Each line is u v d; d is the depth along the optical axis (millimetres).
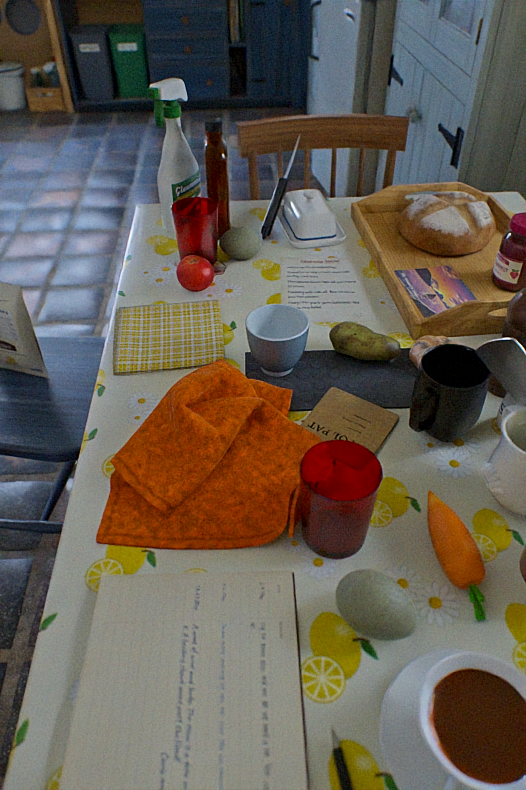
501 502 657
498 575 624
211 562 638
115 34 3952
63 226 2921
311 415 798
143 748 495
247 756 490
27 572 1492
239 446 729
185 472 691
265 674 540
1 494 1678
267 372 860
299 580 621
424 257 1110
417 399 701
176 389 743
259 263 1114
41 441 1205
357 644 570
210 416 734
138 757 490
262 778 478
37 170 3467
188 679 537
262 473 702
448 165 1705
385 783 483
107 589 604
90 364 1390
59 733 513
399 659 559
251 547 651
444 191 1239
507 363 670
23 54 4461
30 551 1540
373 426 782
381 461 743
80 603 604
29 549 1543
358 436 770
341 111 2524
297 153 3634
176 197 1162
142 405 824
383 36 2240
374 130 1403
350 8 2267
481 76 1474
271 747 495
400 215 1181
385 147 1425
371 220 1227
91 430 788
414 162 2014
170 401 746
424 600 603
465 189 1242
